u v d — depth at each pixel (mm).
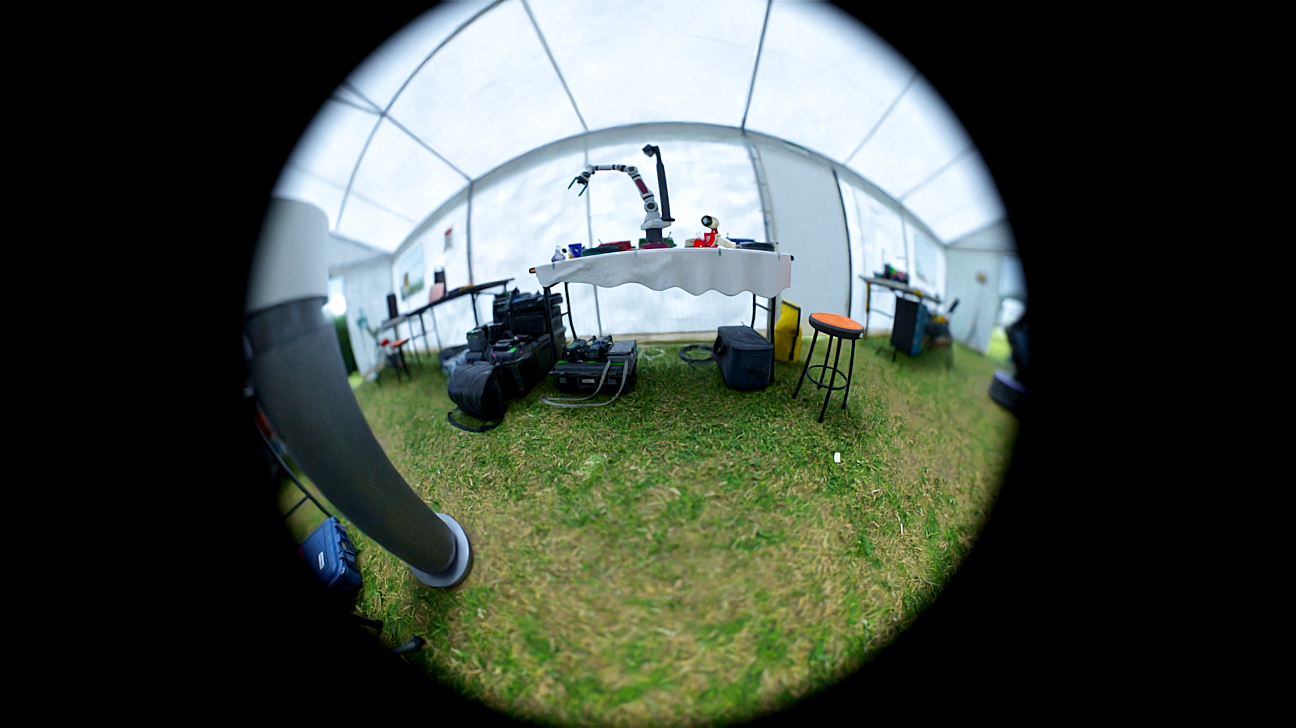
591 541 434
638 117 1178
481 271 1890
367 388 1182
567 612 184
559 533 451
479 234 1748
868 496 255
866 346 1355
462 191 1548
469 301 2026
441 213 1656
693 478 649
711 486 600
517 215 1663
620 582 300
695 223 1562
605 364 1188
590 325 1955
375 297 1697
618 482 665
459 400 944
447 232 1741
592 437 882
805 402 902
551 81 570
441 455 666
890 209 829
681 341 1905
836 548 180
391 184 668
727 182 1381
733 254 949
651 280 1042
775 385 1089
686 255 984
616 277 1048
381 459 169
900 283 746
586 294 1865
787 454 637
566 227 1678
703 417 968
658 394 1202
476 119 670
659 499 583
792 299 1639
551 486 636
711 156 1301
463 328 2158
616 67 532
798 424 761
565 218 1649
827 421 700
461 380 936
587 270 1066
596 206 1592
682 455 763
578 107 963
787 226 1420
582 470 721
